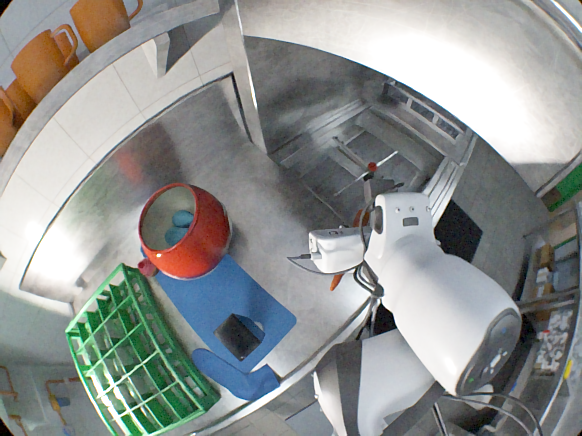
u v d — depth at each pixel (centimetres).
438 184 66.4
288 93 58.4
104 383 29.3
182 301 50.1
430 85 16.9
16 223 17.3
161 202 50.4
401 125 82.0
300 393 99.5
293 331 46.8
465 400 10.3
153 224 50.3
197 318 48.0
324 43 23.1
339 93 75.9
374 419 10.1
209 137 61.6
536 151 9.7
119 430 47.9
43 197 24.9
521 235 135.0
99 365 32.0
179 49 34.1
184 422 26.4
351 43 20.2
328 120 82.7
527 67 5.7
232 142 70.9
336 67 62.2
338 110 84.4
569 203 105.5
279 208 62.6
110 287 43.4
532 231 118.9
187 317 48.1
